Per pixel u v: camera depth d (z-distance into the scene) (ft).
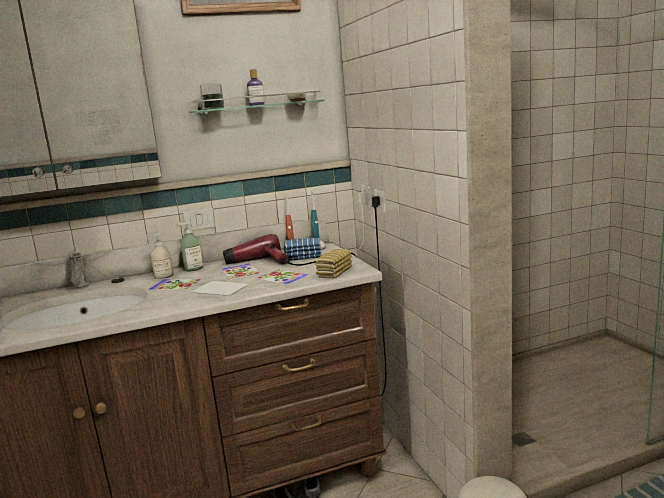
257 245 7.088
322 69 7.354
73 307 6.449
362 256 7.885
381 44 6.204
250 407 6.103
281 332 6.032
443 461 6.469
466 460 5.924
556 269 9.445
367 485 6.898
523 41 8.272
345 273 6.263
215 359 5.834
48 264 6.611
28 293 6.577
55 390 5.356
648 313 9.231
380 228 7.104
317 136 7.529
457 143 5.088
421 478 6.938
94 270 6.807
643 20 8.400
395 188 6.486
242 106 7.102
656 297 9.028
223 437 6.074
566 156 9.006
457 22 4.756
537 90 8.543
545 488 6.255
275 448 6.317
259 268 6.764
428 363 6.421
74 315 6.462
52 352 5.254
